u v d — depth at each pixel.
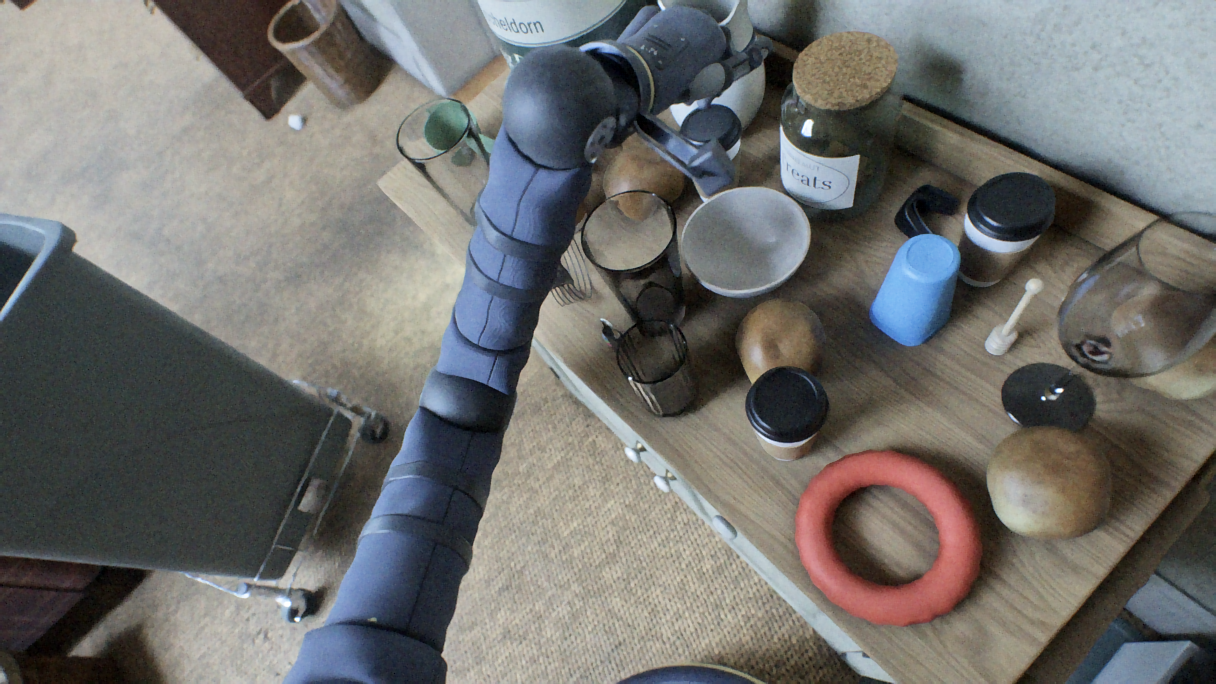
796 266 0.596
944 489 0.512
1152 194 0.551
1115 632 1.110
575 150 0.382
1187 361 0.474
